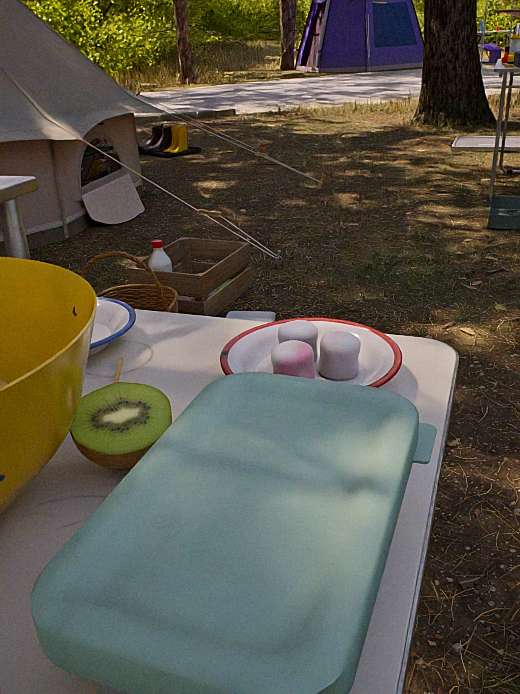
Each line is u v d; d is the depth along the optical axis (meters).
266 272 2.767
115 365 0.515
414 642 1.072
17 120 2.999
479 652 1.053
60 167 3.252
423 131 6.227
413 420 0.313
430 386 0.463
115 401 0.385
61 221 3.302
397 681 0.256
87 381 0.493
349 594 0.218
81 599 0.224
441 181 4.213
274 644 0.206
